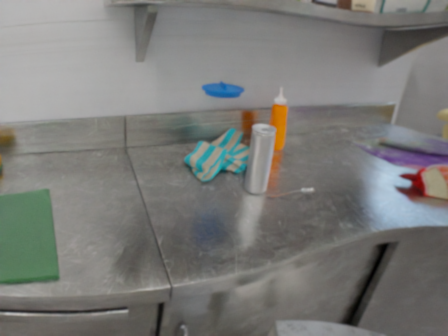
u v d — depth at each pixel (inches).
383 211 20.73
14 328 20.15
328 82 39.36
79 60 36.57
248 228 22.38
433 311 24.96
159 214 25.50
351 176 27.09
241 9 33.04
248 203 25.69
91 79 37.37
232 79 38.39
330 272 22.96
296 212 23.22
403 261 22.34
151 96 38.47
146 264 19.95
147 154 37.02
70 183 31.24
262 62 37.89
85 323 20.15
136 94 38.28
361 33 37.07
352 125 40.91
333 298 24.58
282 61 37.98
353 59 38.39
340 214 21.50
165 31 36.07
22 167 34.99
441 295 24.15
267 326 24.70
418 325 25.69
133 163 34.94
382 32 37.17
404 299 24.25
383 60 37.60
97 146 38.92
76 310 18.32
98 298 17.66
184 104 39.05
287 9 26.48
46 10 34.48
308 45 37.40
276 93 39.37
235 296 22.07
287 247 19.35
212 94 29.39
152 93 38.36
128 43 36.29
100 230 23.89
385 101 41.22
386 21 27.17
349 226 19.77
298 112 39.35
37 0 34.03
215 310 22.45
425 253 22.11
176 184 30.02
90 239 22.86
